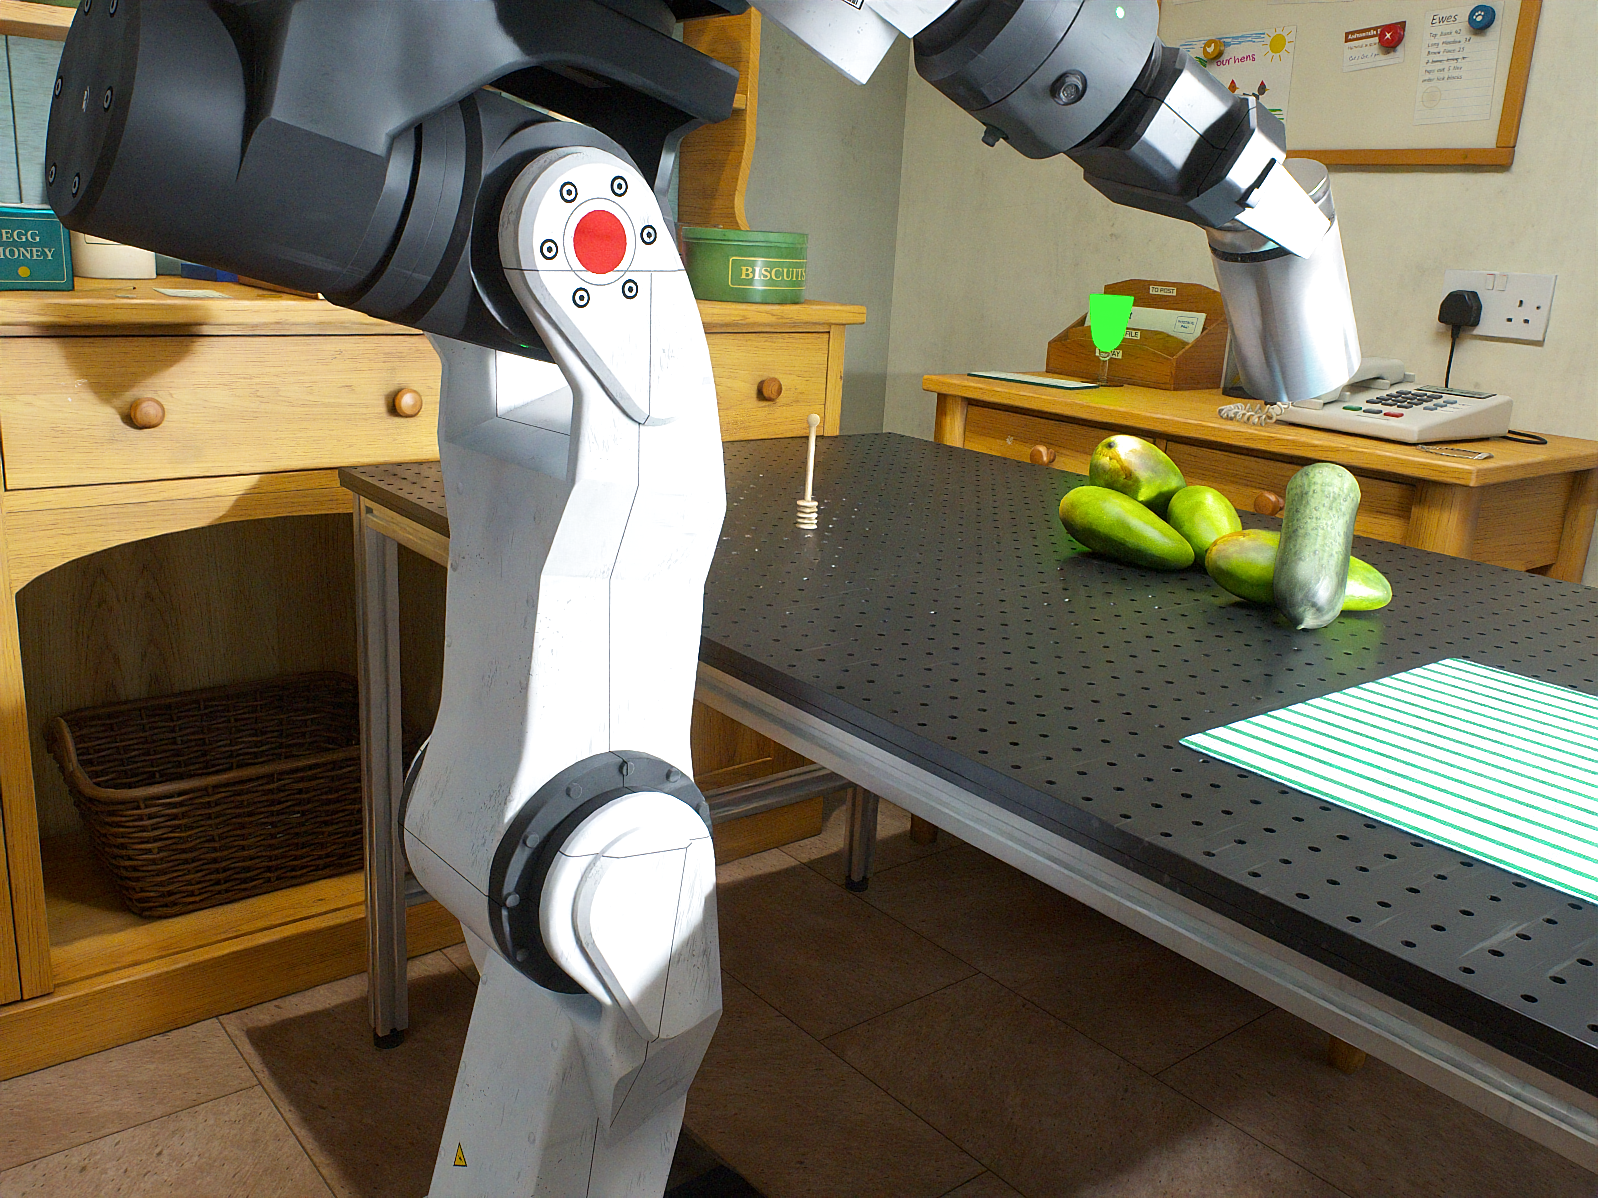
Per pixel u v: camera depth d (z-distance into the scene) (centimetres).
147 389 148.4
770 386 198.2
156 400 146.8
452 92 60.5
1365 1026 59.7
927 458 176.6
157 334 147.8
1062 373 222.4
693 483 72.7
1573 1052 51.7
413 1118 153.0
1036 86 58.6
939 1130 156.0
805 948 193.7
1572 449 165.3
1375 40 192.5
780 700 91.2
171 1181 141.2
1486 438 170.6
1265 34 205.3
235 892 179.7
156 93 53.7
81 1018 159.2
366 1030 168.9
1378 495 158.8
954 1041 173.4
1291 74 202.9
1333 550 104.6
